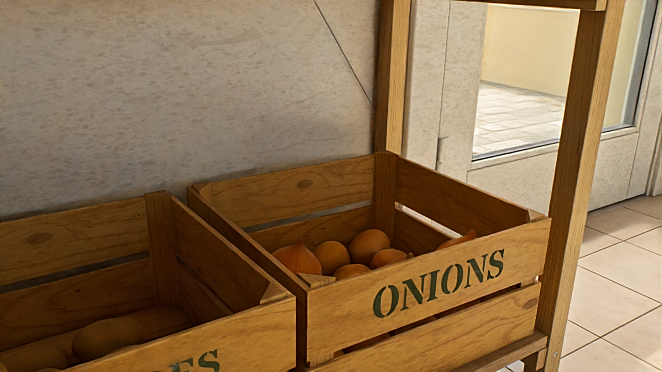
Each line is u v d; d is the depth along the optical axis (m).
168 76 0.811
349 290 0.587
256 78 0.886
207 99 0.852
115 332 0.695
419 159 1.106
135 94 0.793
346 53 0.963
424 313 0.661
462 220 0.866
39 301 0.744
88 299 0.780
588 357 0.964
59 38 0.722
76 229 0.744
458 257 0.663
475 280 0.693
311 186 0.929
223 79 0.857
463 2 1.072
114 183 0.813
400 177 0.974
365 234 0.936
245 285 0.627
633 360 0.959
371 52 0.990
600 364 0.948
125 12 0.755
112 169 0.806
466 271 0.679
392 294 0.622
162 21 0.785
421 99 1.063
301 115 0.950
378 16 0.977
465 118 1.166
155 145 0.830
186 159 0.862
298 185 0.915
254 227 0.963
